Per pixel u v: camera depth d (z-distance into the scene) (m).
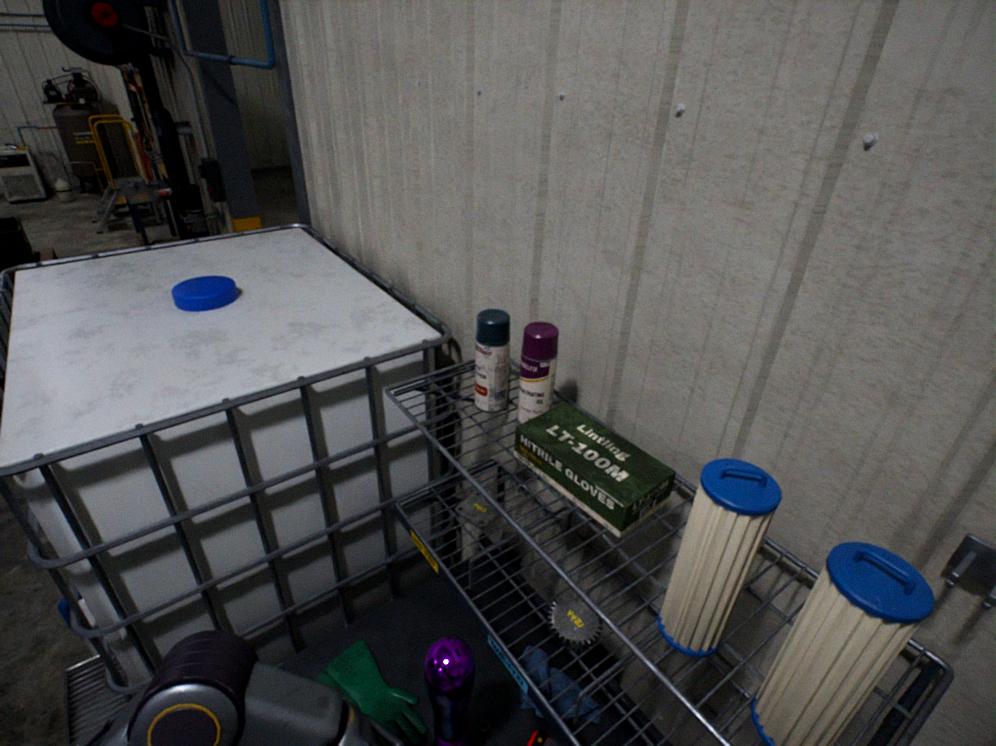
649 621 1.169
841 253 0.653
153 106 4.012
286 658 1.622
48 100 7.872
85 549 1.092
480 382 1.048
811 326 0.707
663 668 1.160
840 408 0.707
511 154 1.101
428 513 1.709
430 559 1.197
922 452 0.643
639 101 0.821
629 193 0.886
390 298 1.611
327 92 1.759
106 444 1.015
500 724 1.237
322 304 1.565
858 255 0.635
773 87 0.659
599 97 0.880
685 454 0.944
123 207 7.625
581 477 0.834
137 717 0.555
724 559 0.569
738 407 0.811
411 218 1.539
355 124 1.664
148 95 3.975
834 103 0.598
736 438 0.832
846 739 0.845
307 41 1.783
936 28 0.526
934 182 0.561
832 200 0.643
